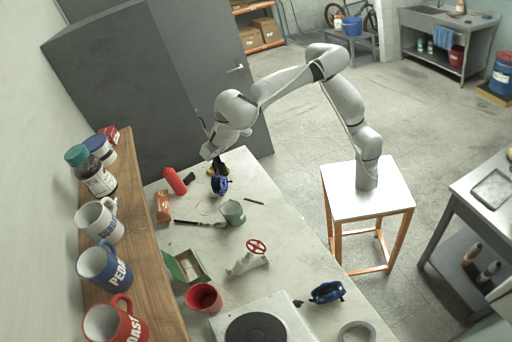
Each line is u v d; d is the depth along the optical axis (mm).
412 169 2320
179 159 1525
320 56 733
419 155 2416
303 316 839
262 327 794
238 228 1175
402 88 3241
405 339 1374
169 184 1320
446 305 1452
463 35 2546
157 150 1437
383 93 3226
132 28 1011
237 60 2056
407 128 2704
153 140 1392
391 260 1546
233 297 956
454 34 2591
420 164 2339
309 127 3004
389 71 3597
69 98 1068
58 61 961
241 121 677
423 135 2587
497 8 2454
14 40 706
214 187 1308
